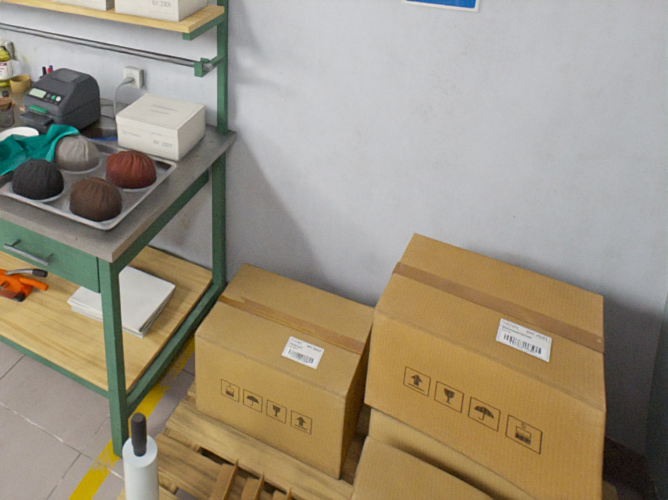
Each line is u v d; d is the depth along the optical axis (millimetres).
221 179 2249
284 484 1713
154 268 2471
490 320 1456
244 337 1812
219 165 2231
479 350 1376
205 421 1894
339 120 2018
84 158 1974
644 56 1542
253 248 2360
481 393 1393
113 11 2025
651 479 1809
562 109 1672
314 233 2198
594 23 1575
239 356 1764
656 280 1685
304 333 1819
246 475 1848
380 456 1475
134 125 2077
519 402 1350
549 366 1338
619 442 1874
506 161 1787
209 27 1981
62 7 2101
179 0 1884
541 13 1630
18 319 2235
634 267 1700
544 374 1319
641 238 1669
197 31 1913
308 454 1744
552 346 1386
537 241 1808
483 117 1784
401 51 1848
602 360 1361
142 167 1887
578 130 1667
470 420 1428
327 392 1644
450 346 1408
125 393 1862
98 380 1984
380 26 1858
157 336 2149
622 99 1593
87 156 1986
